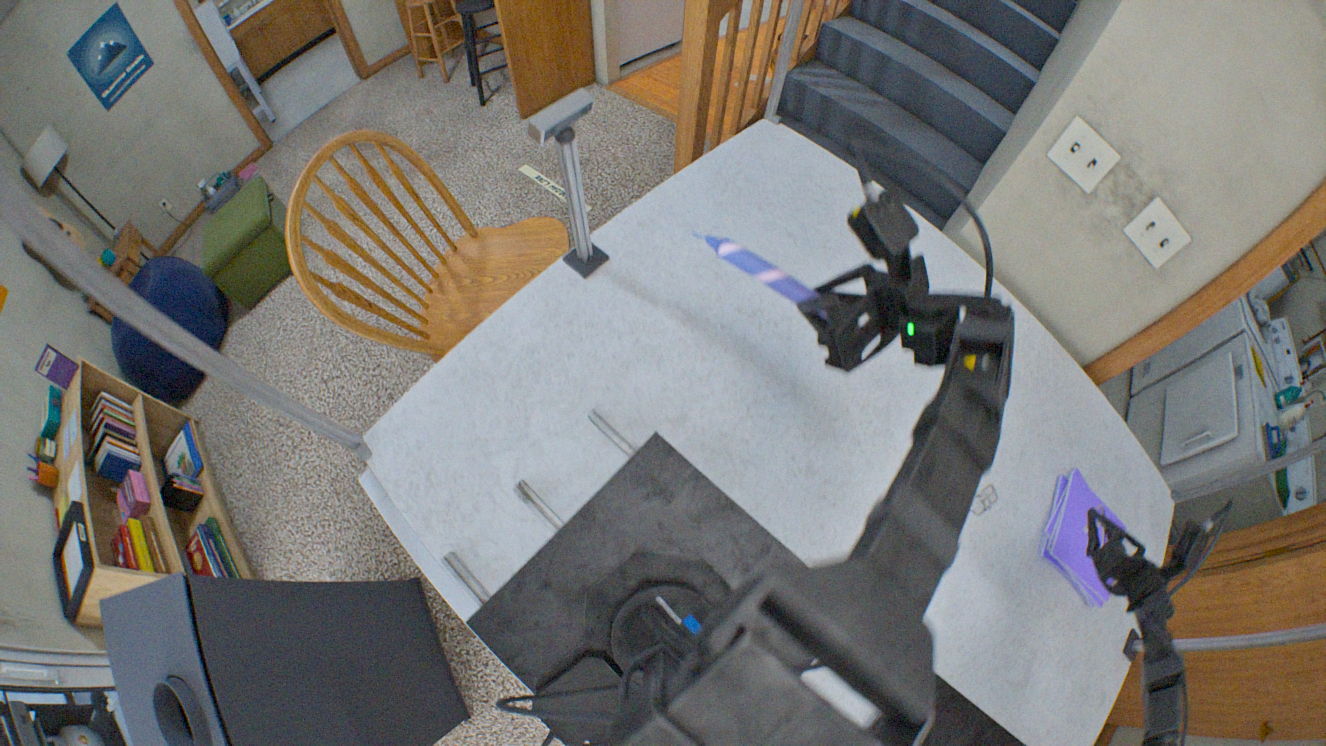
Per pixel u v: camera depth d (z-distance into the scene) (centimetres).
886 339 37.1
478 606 53.5
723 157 86.6
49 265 65.9
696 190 82.2
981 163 132.5
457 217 116.3
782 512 60.0
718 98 131.9
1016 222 71.3
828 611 13.8
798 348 69.8
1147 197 42.4
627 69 234.4
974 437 19.7
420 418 63.2
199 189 183.5
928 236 81.5
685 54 106.4
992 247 80.4
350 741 57.4
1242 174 21.3
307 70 267.9
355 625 82.2
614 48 205.3
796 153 88.6
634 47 226.1
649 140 205.2
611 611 51.2
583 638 49.7
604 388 66.1
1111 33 29.1
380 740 66.3
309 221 185.3
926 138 134.4
